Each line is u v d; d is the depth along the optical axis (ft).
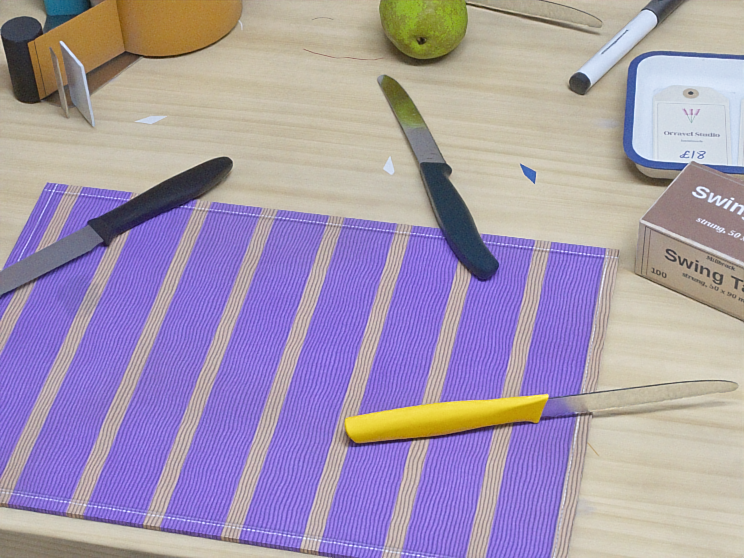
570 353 3.369
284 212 3.684
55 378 3.382
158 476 3.201
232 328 3.455
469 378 3.335
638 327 3.428
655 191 3.700
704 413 3.267
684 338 3.402
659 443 3.222
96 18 3.983
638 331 3.420
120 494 3.176
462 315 3.452
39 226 3.687
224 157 3.764
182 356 3.408
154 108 3.967
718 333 3.407
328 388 3.333
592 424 3.261
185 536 3.121
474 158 3.799
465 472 3.176
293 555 3.081
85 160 3.852
